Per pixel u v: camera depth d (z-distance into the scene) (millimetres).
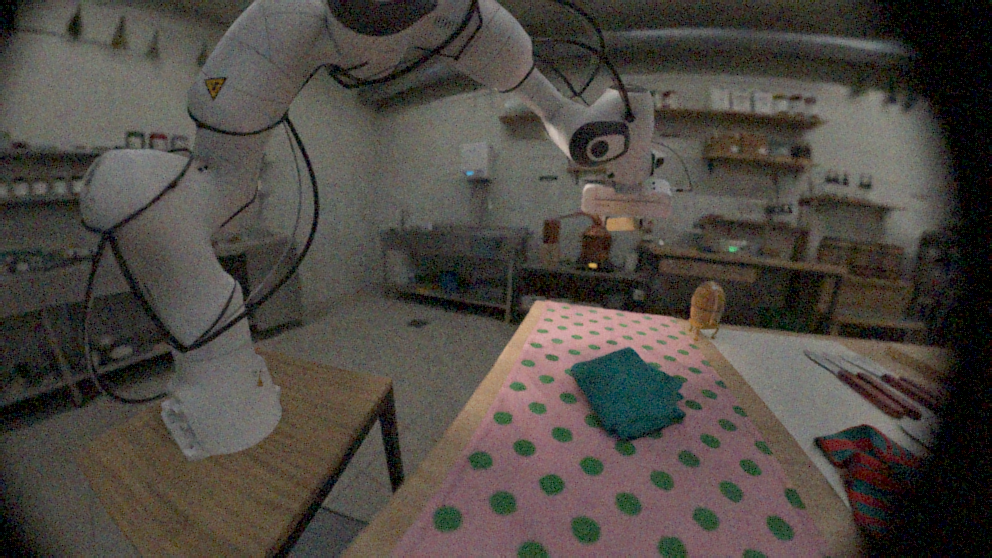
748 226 1750
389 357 1932
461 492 164
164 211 171
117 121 1128
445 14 246
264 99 222
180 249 198
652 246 1965
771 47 1123
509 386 301
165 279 198
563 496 154
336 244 3400
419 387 1578
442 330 2443
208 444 238
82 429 683
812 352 252
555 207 2733
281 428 314
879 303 921
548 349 388
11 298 514
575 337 426
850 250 1123
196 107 188
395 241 3056
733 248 1604
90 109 940
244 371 285
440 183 3361
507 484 170
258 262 1944
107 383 1061
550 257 2405
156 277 192
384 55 259
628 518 126
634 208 491
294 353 1885
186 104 1558
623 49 1826
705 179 1923
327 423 339
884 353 187
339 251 3459
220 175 253
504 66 298
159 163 164
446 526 137
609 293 2344
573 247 2715
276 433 303
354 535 503
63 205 914
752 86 1474
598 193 511
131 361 1103
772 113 1384
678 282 2220
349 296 3435
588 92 2304
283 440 293
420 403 1423
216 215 246
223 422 252
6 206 594
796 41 965
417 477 178
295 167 2698
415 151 3460
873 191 997
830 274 1070
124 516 126
